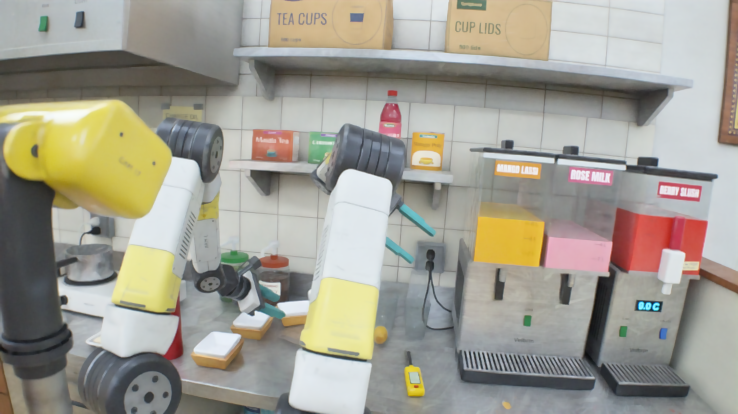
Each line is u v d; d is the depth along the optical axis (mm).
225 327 1221
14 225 243
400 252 899
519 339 1103
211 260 872
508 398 948
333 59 1196
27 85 1510
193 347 1079
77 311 1176
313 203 1476
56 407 279
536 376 991
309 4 1155
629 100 1301
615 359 1062
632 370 1014
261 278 1378
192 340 1117
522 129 1355
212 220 807
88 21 833
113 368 510
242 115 1451
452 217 1430
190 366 983
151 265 575
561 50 1301
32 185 253
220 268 923
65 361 288
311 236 1497
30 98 1547
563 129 1339
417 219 923
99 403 494
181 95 1469
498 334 1107
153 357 544
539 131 1349
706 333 956
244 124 1456
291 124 1437
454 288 1397
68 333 289
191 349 1067
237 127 1461
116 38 828
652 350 1046
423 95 1377
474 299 1098
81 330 1084
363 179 568
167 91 1472
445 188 1416
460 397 947
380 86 1388
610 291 1050
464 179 1404
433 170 1247
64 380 289
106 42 830
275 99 1429
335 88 1405
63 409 285
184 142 638
